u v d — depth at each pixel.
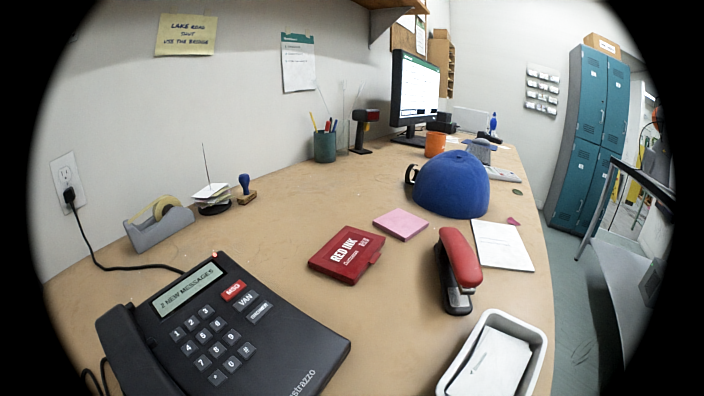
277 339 0.183
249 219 0.439
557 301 0.960
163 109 0.368
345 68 0.830
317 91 0.751
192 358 0.139
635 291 0.549
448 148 1.045
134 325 0.117
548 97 1.622
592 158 1.252
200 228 0.399
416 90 0.943
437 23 1.583
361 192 0.564
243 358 0.157
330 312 0.256
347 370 0.188
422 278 0.308
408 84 0.869
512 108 1.921
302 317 0.210
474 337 0.184
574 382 0.463
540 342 0.162
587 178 1.335
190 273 0.214
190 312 0.177
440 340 0.215
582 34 1.051
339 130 0.916
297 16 0.563
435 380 0.171
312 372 0.163
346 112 0.920
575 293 0.969
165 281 0.263
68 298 0.151
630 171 0.620
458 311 0.242
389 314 0.254
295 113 0.703
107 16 0.156
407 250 0.366
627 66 0.659
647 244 1.012
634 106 1.674
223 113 0.502
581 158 1.329
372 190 0.576
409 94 0.899
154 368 0.093
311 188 0.580
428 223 0.425
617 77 0.799
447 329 0.227
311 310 0.257
